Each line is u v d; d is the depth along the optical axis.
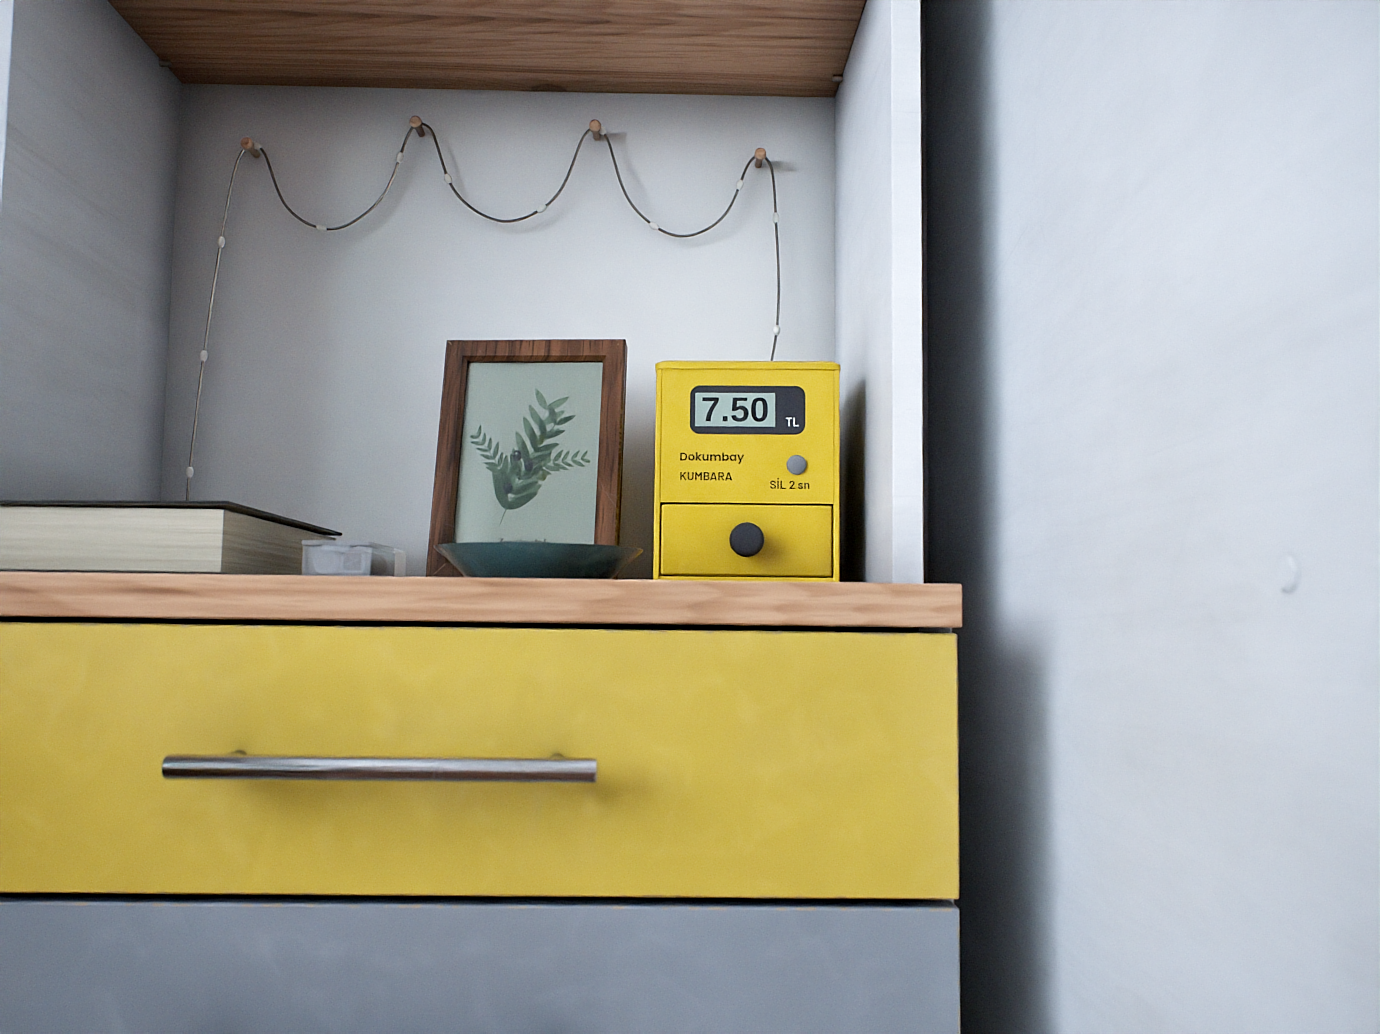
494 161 0.912
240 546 0.628
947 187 0.853
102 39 0.784
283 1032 0.551
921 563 0.662
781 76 0.887
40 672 0.563
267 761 0.525
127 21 0.816
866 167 0.769
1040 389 0.633
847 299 0.844
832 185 0.916
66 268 0.741
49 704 0.561
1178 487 0.460
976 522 0.760
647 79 0.894
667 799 0.564
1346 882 0.344
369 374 0.895
